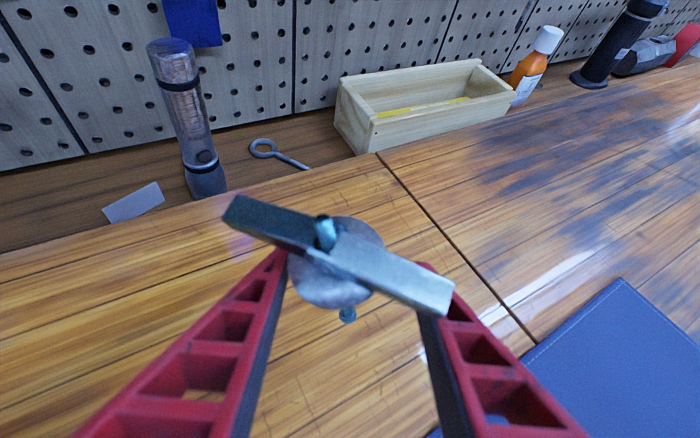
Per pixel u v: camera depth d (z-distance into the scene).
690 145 0.415
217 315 0.075
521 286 0.247
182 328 0.195
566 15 0.487
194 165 0.261
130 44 0.270
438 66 0.394
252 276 0.089
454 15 0.382
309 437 0.170
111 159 0.314
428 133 0.367
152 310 0.199
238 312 0.077
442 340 0.076
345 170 0.298
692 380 0.215
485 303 0.233
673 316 0.249
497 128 0.377
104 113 0.276
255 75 0.317
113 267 0.212
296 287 0.086
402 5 0.339
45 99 0.248
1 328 0.181
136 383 0.058
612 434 0.187
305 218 0.082
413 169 0.312
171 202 0.292
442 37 0.399
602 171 0.353
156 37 0.254
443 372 0.071
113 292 0.202
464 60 0.415
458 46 0.424
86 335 0.185
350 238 0.078
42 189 0.282
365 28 0.337
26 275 0.201
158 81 0.207
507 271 0.253
